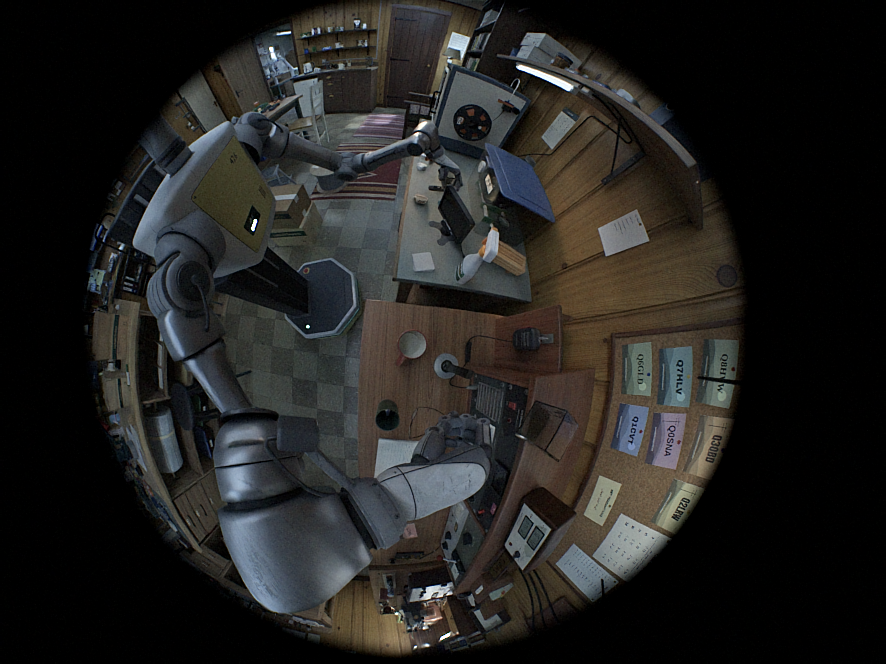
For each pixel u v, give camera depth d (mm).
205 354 137
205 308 136
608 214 252
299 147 273
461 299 1169
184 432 413
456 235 531
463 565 221
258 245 279
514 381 338
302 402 1083
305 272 956
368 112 1638
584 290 385
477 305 1000
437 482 97
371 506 71
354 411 1152
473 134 527
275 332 1107
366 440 474
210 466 515
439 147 376
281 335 1115
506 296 618
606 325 305
